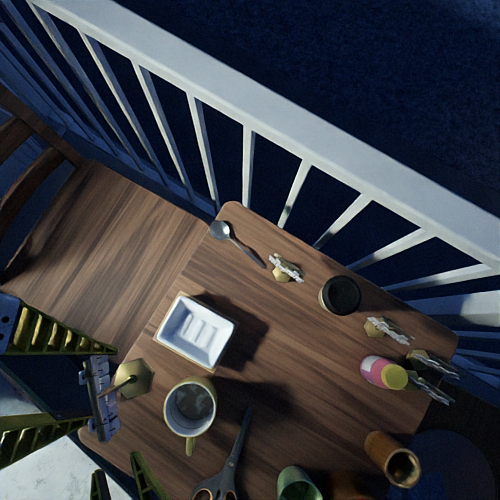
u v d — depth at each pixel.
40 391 1.368
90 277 1.010
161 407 0.707
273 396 0.714
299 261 0.764
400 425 0.708
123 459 0.690
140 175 1.529
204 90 0.558
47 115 1.458
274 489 0.684
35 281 1.006
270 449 0.697
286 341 0.734
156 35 0.573
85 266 1.016
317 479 0.688
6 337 0.266
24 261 1.016
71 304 0.996
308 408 0.711
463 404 0.963
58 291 1.002
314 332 0.738
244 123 0.574
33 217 1.489
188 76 0.561
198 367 0.722
